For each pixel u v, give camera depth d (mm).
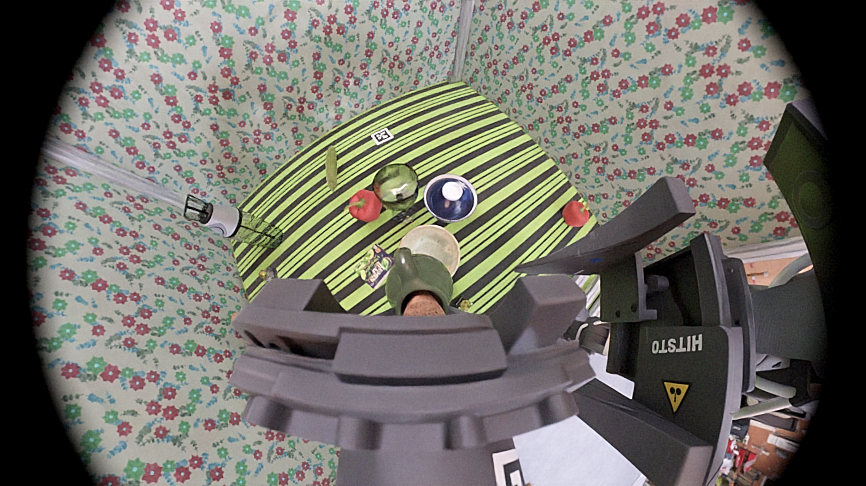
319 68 293
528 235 476
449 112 537
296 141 444
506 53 354
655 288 57
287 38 180
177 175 203
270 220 444
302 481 179
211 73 128
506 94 481
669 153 195
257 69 194
